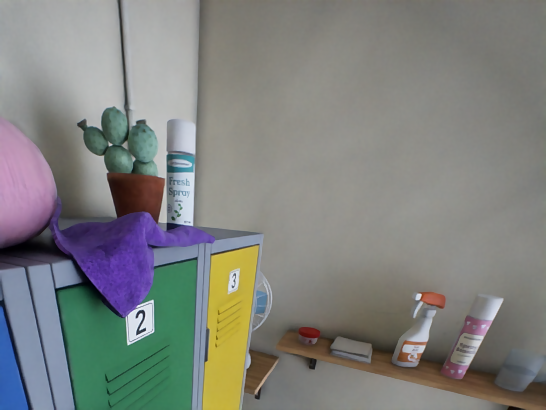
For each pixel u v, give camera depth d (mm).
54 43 600
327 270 1060
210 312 526
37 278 229
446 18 751
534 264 842
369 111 860
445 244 900
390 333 1053
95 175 745
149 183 567
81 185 718
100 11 667
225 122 1017
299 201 1014
